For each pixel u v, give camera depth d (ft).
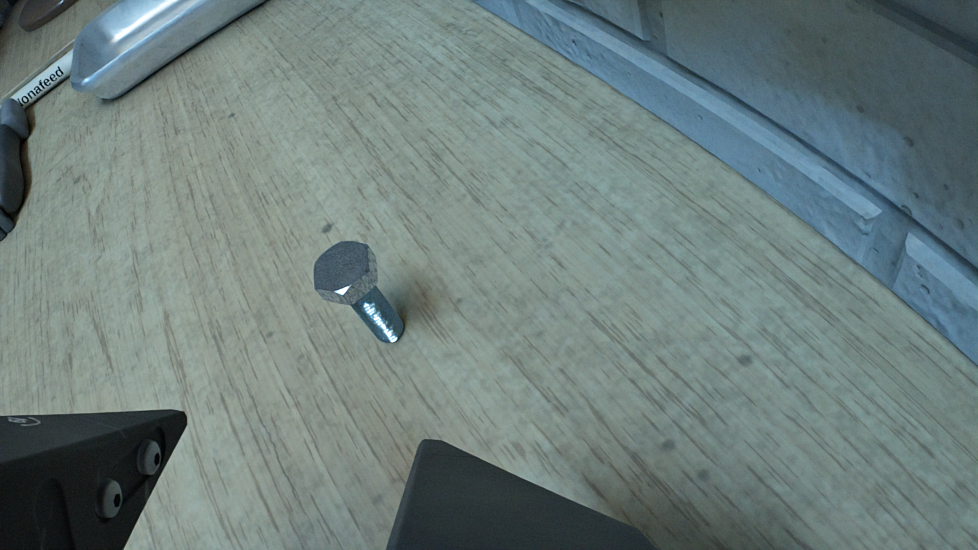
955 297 0.554
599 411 0.569
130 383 0.750
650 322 0.606
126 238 0.931
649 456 0.531
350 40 1.067
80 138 1.200
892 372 0.501
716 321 0.586
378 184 0.827
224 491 0.623
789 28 0.568
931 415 0.465
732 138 0.779
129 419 0.314
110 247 0.932
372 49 1.027
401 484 0.579
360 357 0.677
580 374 0.596
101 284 0.885
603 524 0.218
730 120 0.763
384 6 1.105
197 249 0.860
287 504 0.596
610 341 0.607
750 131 0.741
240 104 1.052
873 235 0.651
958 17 0.397
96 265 0.917
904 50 0.454
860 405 0.495
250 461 0.637
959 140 0.451
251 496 0.612
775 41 0.599
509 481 0.279
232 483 0.626
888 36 0.461
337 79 1.004
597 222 0.693
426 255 0.734
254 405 0.678
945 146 0.470
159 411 0.353
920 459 0.448
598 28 0.929
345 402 0.649
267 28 1.197
